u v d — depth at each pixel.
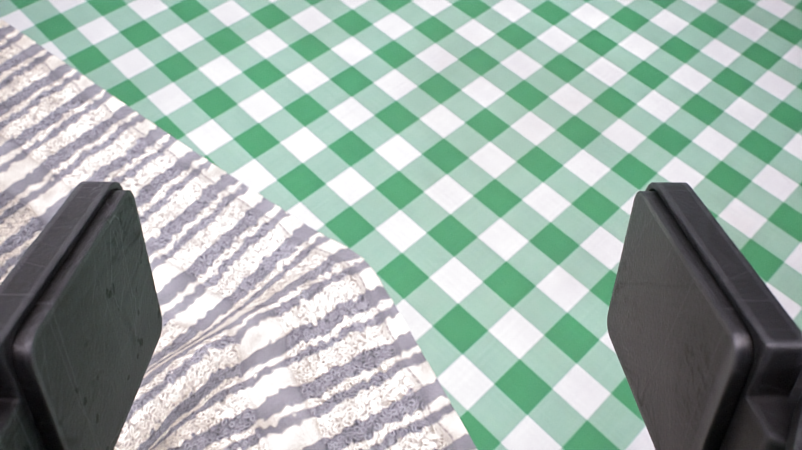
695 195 0.103
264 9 0.415
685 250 0.092
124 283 0.104
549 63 0.400
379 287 0.306
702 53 0.411
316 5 0.419
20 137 0.346
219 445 0.265
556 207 0.342
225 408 0.271
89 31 0.397
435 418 0.275
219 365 0.262
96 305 0.094
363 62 0.393
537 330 0.304
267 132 0.361
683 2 0.437
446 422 0.275
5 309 0.079
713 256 0.089
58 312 0.083
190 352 0.258
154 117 0.363
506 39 0.410
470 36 0.410
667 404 0.096
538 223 0.336
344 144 0.358
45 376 0.080
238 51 0.394
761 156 0.367
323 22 0.411
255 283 0.305
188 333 0.288
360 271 0.307
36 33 0.394
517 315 0.307
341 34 0.406
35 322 0.079
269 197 0.337
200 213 0.325
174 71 0.382
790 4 0.441
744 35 0.422
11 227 0.316
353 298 0.299
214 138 0.357
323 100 0.375
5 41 0.384
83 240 0.093
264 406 0.275
